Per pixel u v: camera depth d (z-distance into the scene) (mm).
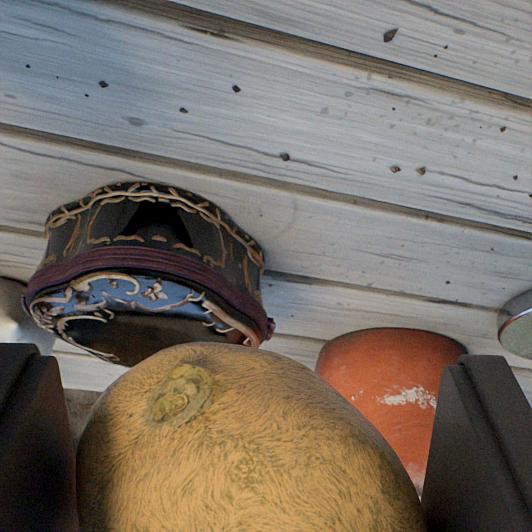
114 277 291
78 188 309
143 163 295
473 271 375
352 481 78
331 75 248
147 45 236
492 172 298
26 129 282
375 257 362
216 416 76
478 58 240
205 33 232
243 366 85
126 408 82
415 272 377
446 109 263
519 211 324
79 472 85
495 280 384
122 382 86
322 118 268
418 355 432
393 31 229
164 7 228
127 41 235
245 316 331
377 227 337
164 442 76
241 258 338
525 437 78
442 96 257
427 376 428
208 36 233
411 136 277
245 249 341
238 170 297
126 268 291
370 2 220
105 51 239
